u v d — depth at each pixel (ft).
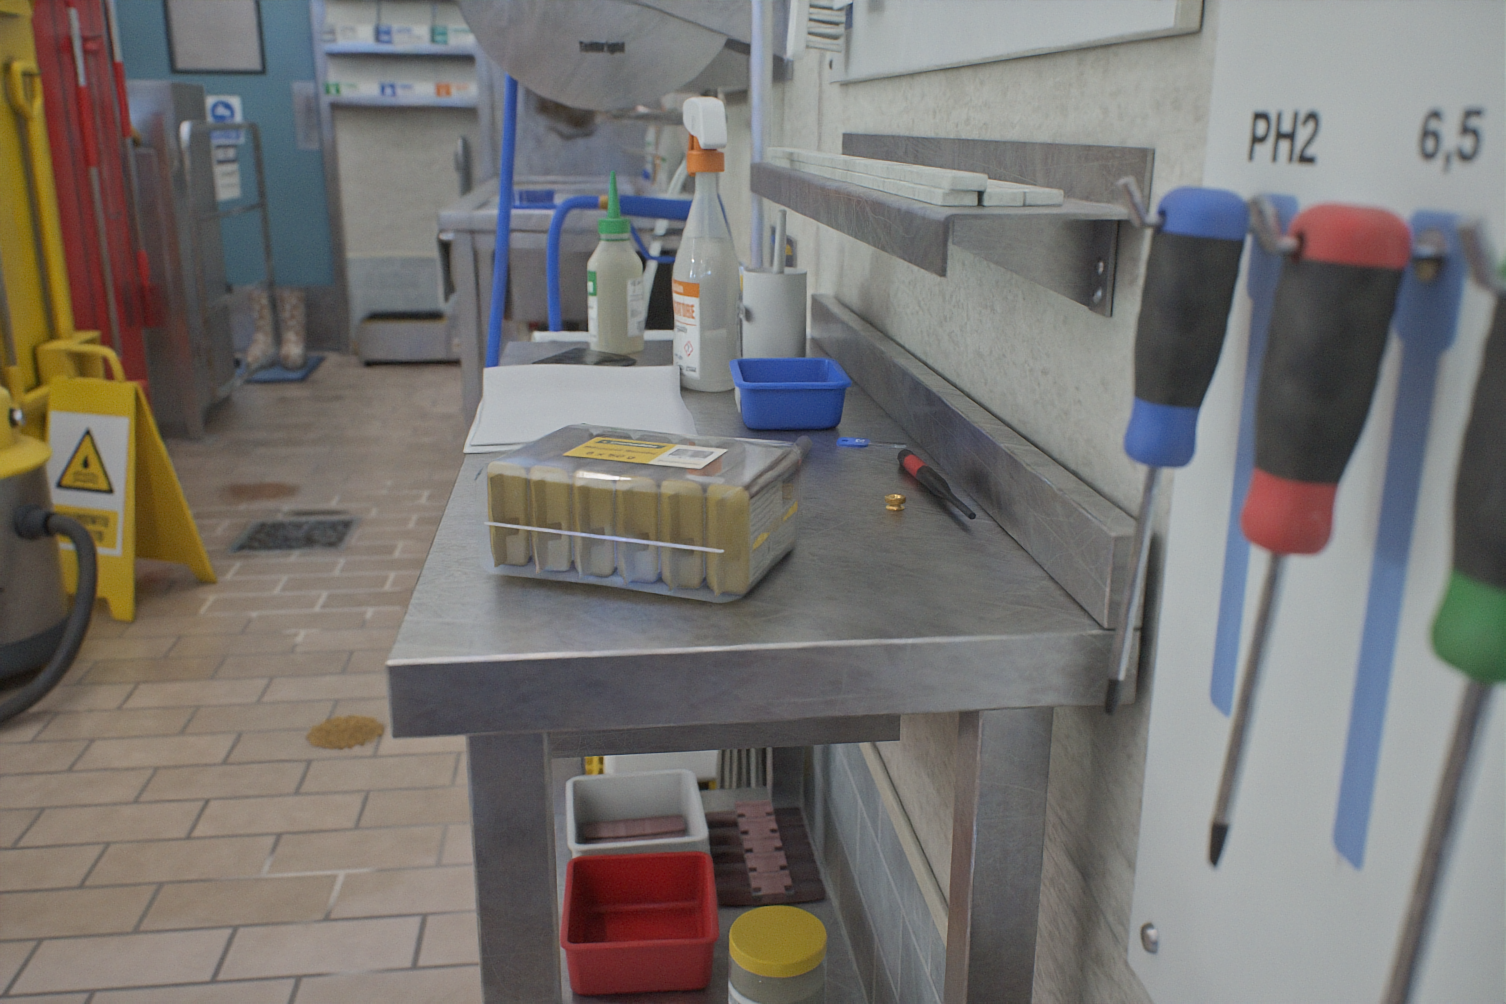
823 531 2.571
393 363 19.849
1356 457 1.386
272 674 8.717
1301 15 1.468
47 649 8.503
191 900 6.193
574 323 15.139
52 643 8.542
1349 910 1.424
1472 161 1.189
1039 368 2.598
